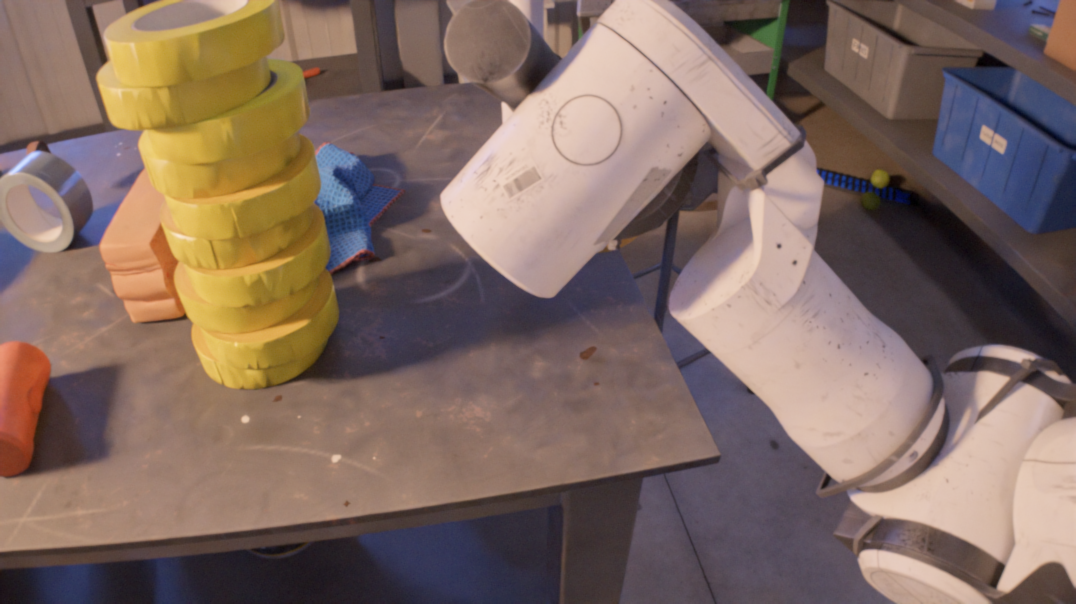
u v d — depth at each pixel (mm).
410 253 714
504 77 257
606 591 703
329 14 2923
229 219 462
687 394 555
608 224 273
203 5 449
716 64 242
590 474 498
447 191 283
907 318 1906
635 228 335
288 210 483
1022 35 1578
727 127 250
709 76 244
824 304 278
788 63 2600
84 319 644
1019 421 284
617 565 669
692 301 298
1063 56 1411
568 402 552
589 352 596
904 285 2025
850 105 2280
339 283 678
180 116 410
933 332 1856
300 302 551
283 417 545
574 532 613
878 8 2424
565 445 519
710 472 1525
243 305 508
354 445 522
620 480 503
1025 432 281
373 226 755
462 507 488
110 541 452
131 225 595
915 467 300
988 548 263
